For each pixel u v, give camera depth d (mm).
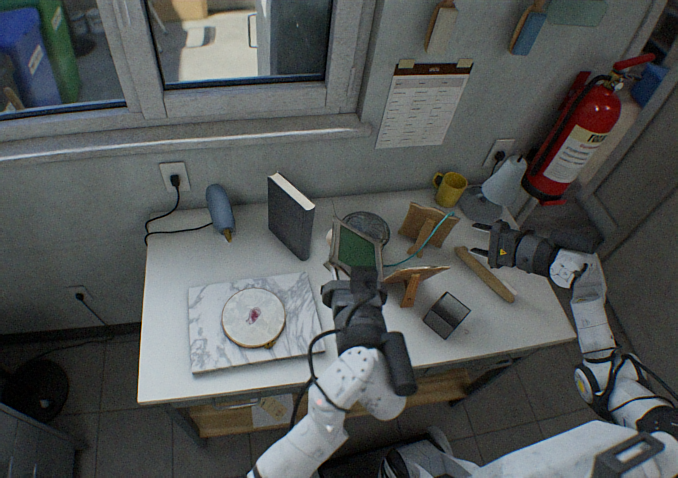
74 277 1531
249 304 1077
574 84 1100
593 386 777
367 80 1031
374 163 1265
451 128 1190
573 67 1055
